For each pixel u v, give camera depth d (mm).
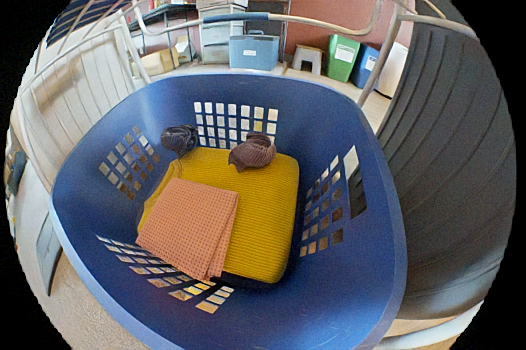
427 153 131
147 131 356
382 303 63
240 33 1271
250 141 316
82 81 151
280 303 169
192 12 1049
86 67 142
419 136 149
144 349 118
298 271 242
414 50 114
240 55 1040
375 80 210
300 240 301
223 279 269
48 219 197
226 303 152
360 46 898
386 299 63
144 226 219
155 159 471
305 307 133
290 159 352
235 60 1084
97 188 221
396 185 200
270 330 99
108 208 244
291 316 124
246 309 148
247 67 1116
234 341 71
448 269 52
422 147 142
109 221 230
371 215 130
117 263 113
